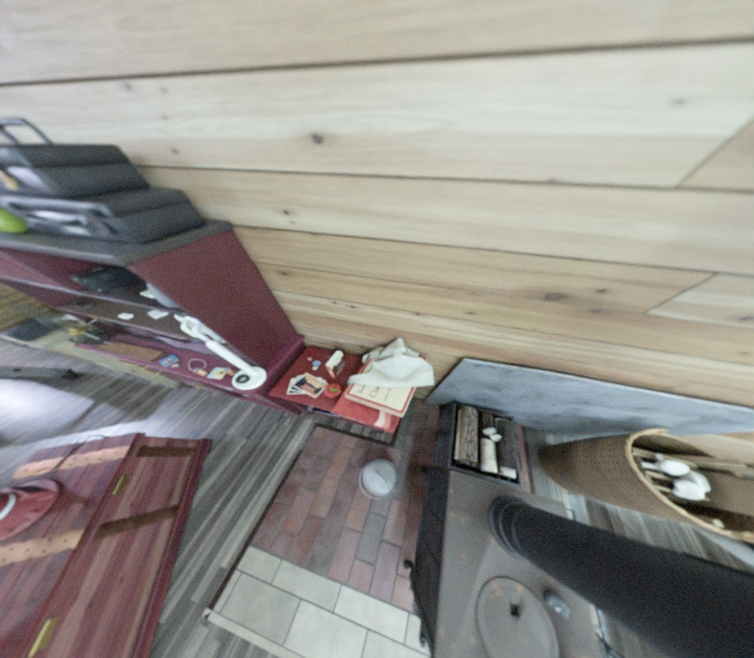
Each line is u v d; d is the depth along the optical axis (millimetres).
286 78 305
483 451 994
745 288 389
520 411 1143
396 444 1305
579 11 213
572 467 1007
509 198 362
